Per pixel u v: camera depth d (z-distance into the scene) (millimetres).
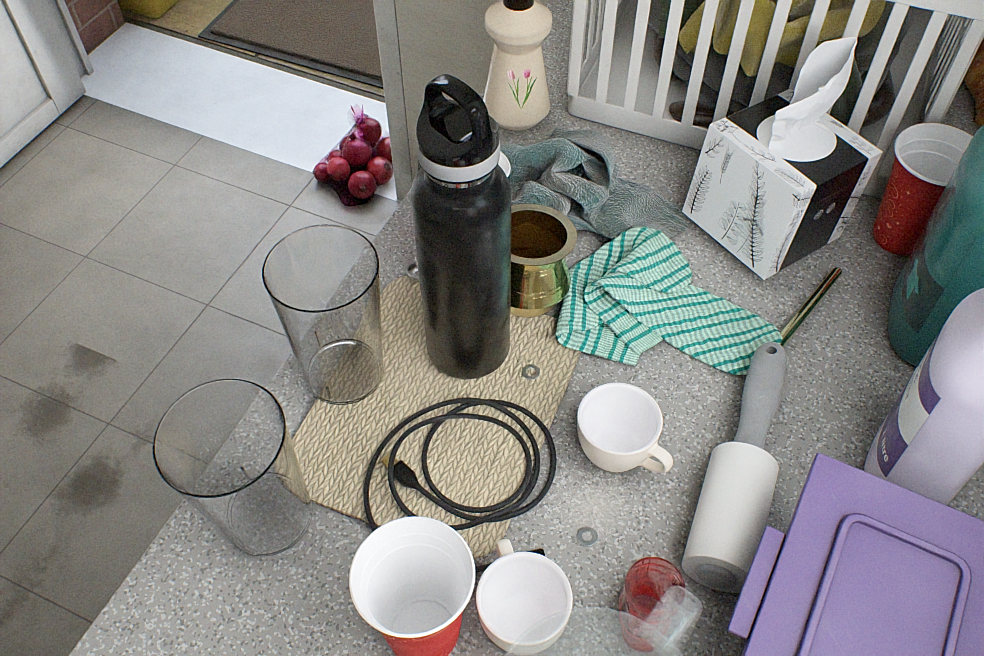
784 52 906
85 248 2134
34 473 1787
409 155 2089
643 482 756
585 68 1042
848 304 867
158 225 2177
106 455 1810
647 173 973
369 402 798
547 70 1075
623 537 728
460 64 1821
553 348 831
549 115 1028
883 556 606
